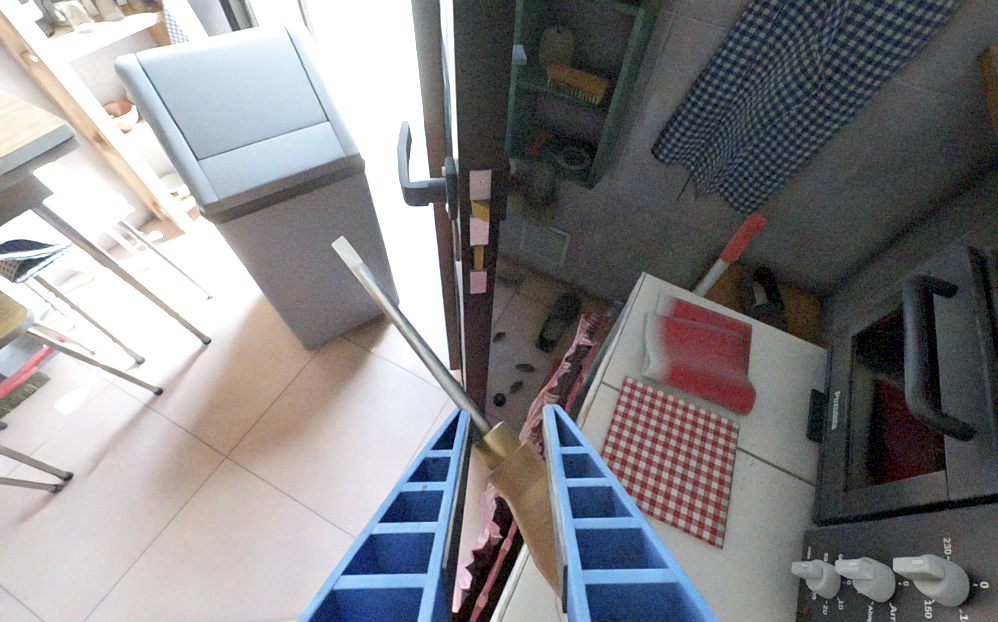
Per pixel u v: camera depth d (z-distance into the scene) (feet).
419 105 7.011
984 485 0.845
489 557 3.287
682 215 3.762
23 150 2.438
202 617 3.286
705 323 1.734
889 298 1.385
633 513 0.317
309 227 3.347
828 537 1.174
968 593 0.787
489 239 1.624
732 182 3.066
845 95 2.334
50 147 2.539
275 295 3.658
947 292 1.138
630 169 3.659
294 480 3.854
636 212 3.968
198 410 4.126
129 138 4.365
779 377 1.634
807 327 3.501
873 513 1.076
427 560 0.319
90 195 3.543
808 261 3.533
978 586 0.777
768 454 1.469
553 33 2.897
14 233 3.030
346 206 3.408
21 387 4.023
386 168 6.173
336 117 3.006
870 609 0.958
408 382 4.437
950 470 0.926
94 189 3.614
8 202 2.596
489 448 0.437
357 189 3.350
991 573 0.766
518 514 0.420
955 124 2.459
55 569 3.379
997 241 2.234
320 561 3.537
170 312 3.953
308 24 5.579
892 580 0.929
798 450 1.484
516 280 5.144
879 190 2.896
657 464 1.407
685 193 3.588
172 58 2.535
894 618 0.896
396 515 0.345
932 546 0.889
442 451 0.396
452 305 3.207
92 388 4.166
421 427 4.195
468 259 1.706
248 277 4.991
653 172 3.579
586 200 4.136
